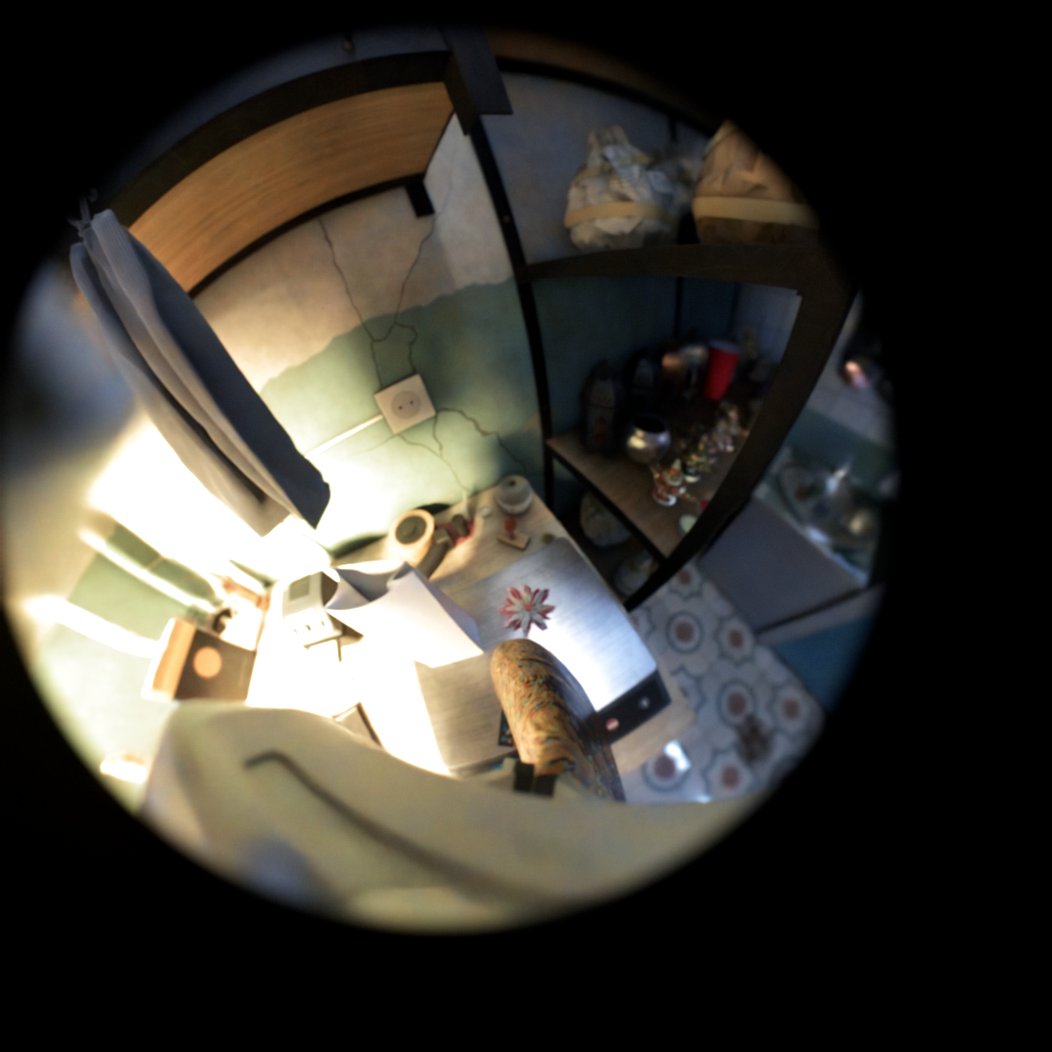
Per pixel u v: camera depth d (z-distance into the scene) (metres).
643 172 0.098
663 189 0.102
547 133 0.147
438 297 0.311
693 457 0.302
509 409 0.472
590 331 0.406
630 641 0.216
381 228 0.224
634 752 0.138
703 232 0.090
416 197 0.202
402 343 0.342
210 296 0.195
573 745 0.067
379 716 0.277
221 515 0.402
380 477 0.479
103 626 0.173
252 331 0.252
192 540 0.406
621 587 0.509
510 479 0.481
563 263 0.210
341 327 0.298
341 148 0.091
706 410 0.408
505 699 0.143
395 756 0.051
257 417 0.129
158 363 0.076
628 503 0.354
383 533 0.577
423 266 0.275
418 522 0.505
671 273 0.109
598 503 0.571
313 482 0.169
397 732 0.252
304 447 0.391
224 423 0.101
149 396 0.091
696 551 0.198
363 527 0.546
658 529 0.297
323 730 0.055
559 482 0.668
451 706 0.236
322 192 0.143
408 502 0.540
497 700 0.227
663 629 0.682
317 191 0.138
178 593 0.487
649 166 0.093
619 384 0.348
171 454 0.290
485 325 0.357
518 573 0.354
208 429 0.112
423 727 0.253
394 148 0.112
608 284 0.344
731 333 0.521
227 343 0.245
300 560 0.553
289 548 0.517
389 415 0.400
